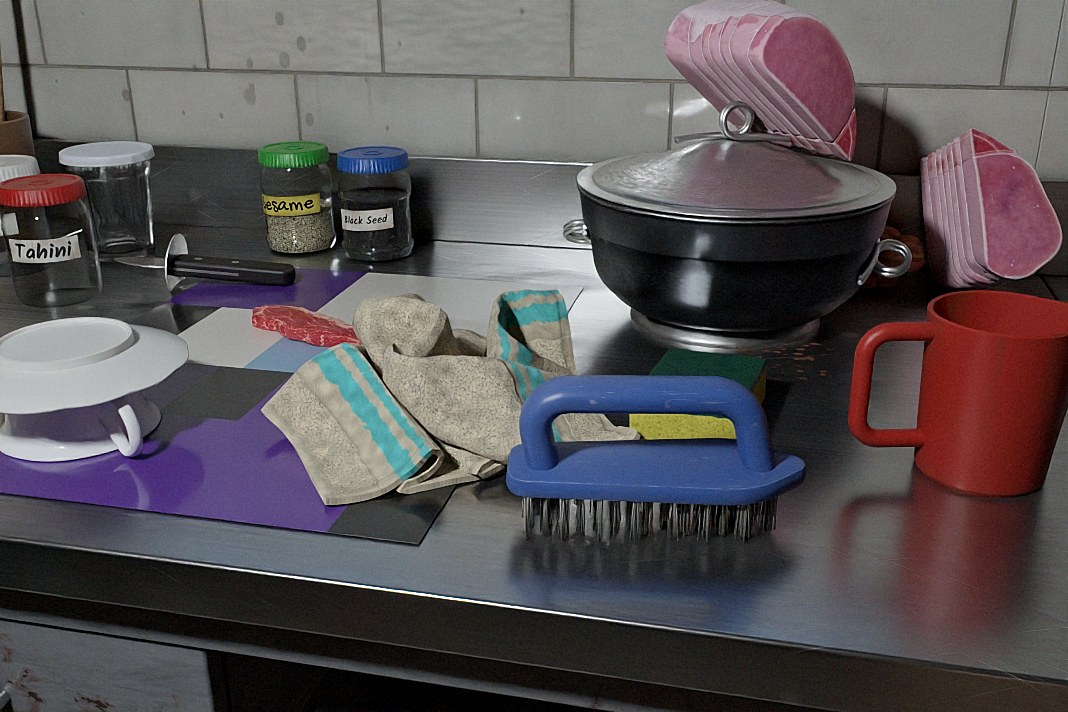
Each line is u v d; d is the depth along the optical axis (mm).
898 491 614
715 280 774
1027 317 631
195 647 626
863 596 517
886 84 985
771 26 769
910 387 755
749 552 554
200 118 1160
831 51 797
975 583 527
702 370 704
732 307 783
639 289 811
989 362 575
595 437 672
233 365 799
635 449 587
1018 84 958
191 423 704
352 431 651
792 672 488
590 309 919
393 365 650
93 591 573
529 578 533
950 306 636
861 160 1014
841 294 807
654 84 1033
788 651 484
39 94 1196
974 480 604
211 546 564
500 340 695
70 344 674
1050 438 599
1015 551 554
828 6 971
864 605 510
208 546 564
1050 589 522
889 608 508
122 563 560
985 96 968
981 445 595
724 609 508
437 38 1067
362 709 1195
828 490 616
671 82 1030
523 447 566
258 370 790
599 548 559
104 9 1140
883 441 625
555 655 516
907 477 630
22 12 1164
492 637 521
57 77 1183
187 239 1142
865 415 619
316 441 660
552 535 571
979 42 953
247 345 839
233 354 821
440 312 697
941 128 987
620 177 835
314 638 595
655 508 598
